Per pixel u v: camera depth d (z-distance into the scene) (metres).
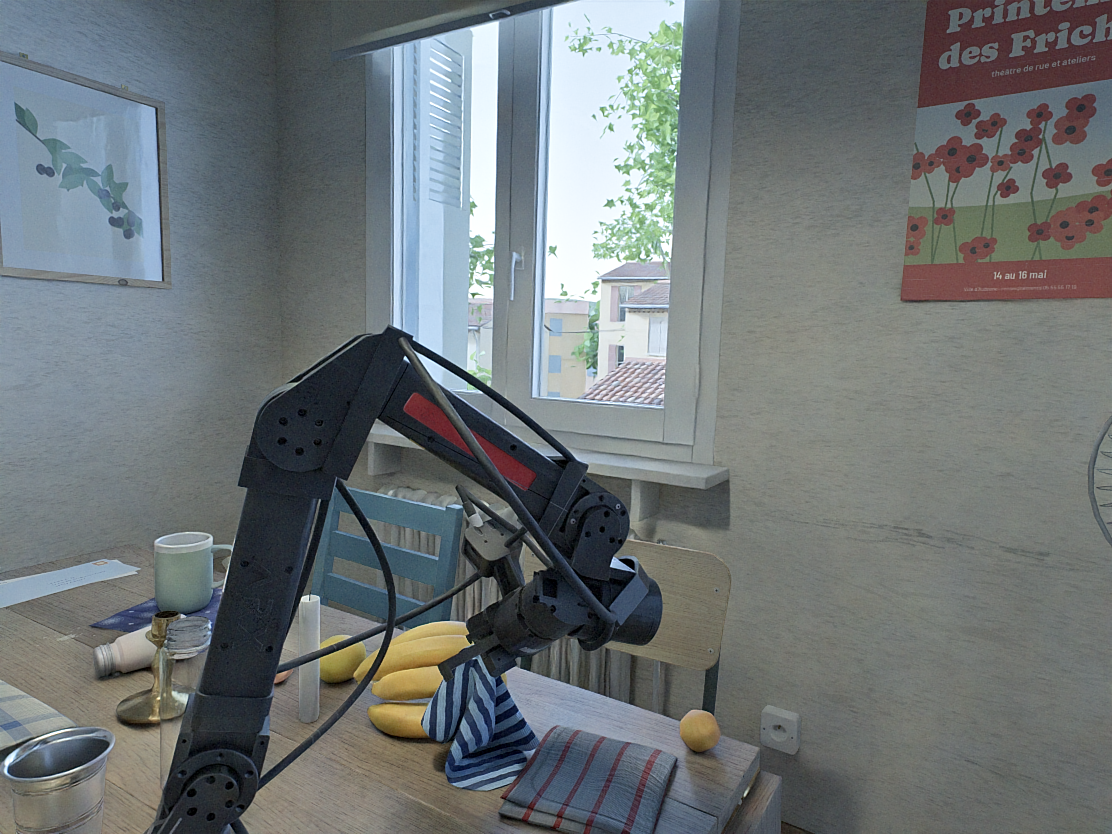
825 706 1.655
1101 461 1.357
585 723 0.843
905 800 1.581
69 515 2.035
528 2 1.813
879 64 1.501
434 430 0.551
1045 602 1.419
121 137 2.064
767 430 1.676
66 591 1.216
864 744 1.617
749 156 1.652
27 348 1.917
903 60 1.478
